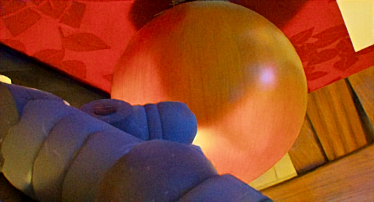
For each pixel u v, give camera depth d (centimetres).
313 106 106.9
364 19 30.8
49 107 10.1
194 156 9.2
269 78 20.8
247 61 20.6
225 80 20.3
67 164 9.4
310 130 50.2
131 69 21.7
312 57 34.3
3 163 10.1
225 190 8.5
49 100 10.6
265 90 20.7
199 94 20.3
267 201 8.6
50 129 9.8
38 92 11.2
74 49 27.9
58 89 30.1
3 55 26.1
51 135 9.7
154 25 22.9
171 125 14.7
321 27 31.3
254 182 112.1
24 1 23.7
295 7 28.9
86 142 9.5
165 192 8.6
